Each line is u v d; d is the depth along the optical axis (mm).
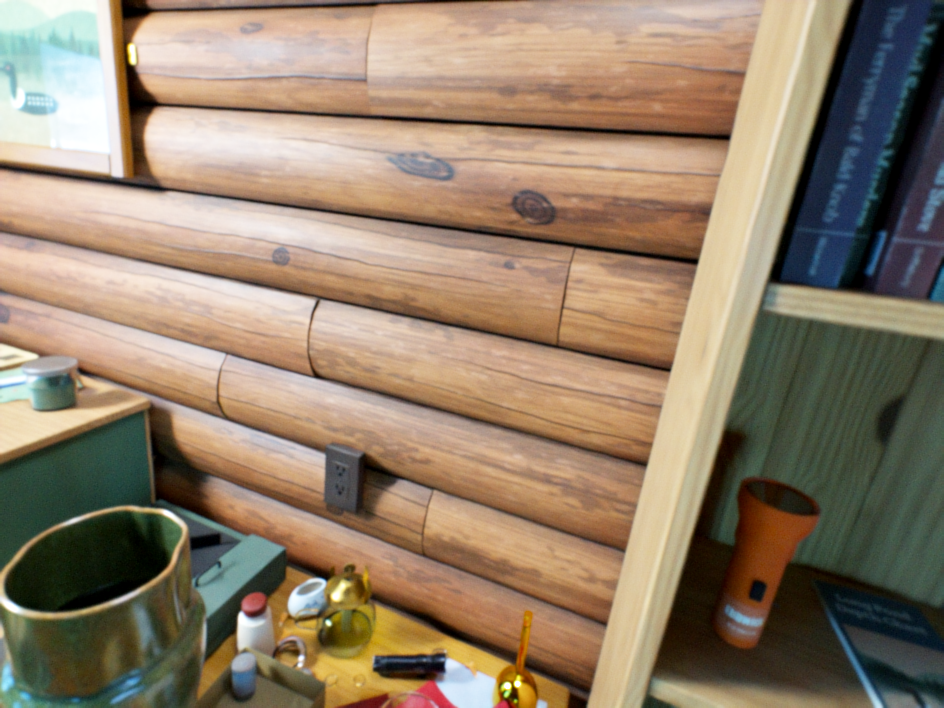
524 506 788
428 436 831
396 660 793
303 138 792
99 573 617
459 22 662
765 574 455
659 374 689
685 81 576
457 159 699
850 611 536
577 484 744
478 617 875
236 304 926
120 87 875
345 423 884
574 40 609
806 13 299
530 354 746
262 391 951
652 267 655
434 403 829
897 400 534
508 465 781
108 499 1014
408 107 724
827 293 326
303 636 856
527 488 771
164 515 610
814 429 570
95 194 1010
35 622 457
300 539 1006
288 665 750
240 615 789
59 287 1095
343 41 723
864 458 558
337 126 776
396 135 735
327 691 768
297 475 960
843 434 560
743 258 335
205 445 1038
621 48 592
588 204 645
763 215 325
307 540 1001
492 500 814
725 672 453
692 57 567
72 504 945
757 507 442
